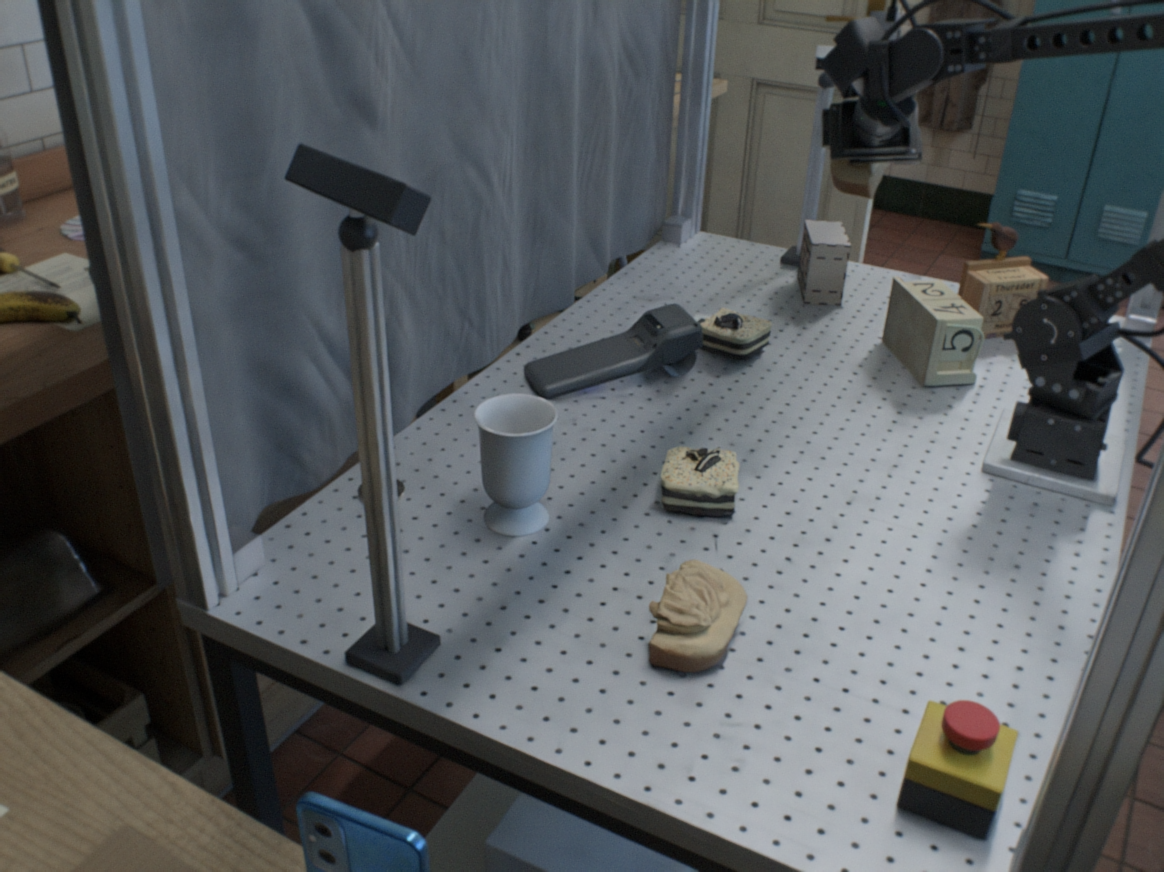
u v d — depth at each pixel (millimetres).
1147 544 531
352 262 745
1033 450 1195
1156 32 993
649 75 1636
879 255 4135
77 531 1582
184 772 1666
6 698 823
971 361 1385
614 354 1364
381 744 1948
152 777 762
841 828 783
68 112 776
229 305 990
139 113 767
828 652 948
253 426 1068
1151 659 557
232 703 1044
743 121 3198
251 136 942
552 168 1443
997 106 4188
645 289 1639
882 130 1237
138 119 770
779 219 3286
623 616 983
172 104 857
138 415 888
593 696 895
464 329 1351
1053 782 620
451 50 1170
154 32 821
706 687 907
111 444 1429
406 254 1198
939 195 4449
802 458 1228
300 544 1065
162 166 795
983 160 4303
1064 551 1085
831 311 1586
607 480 1178
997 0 4005
